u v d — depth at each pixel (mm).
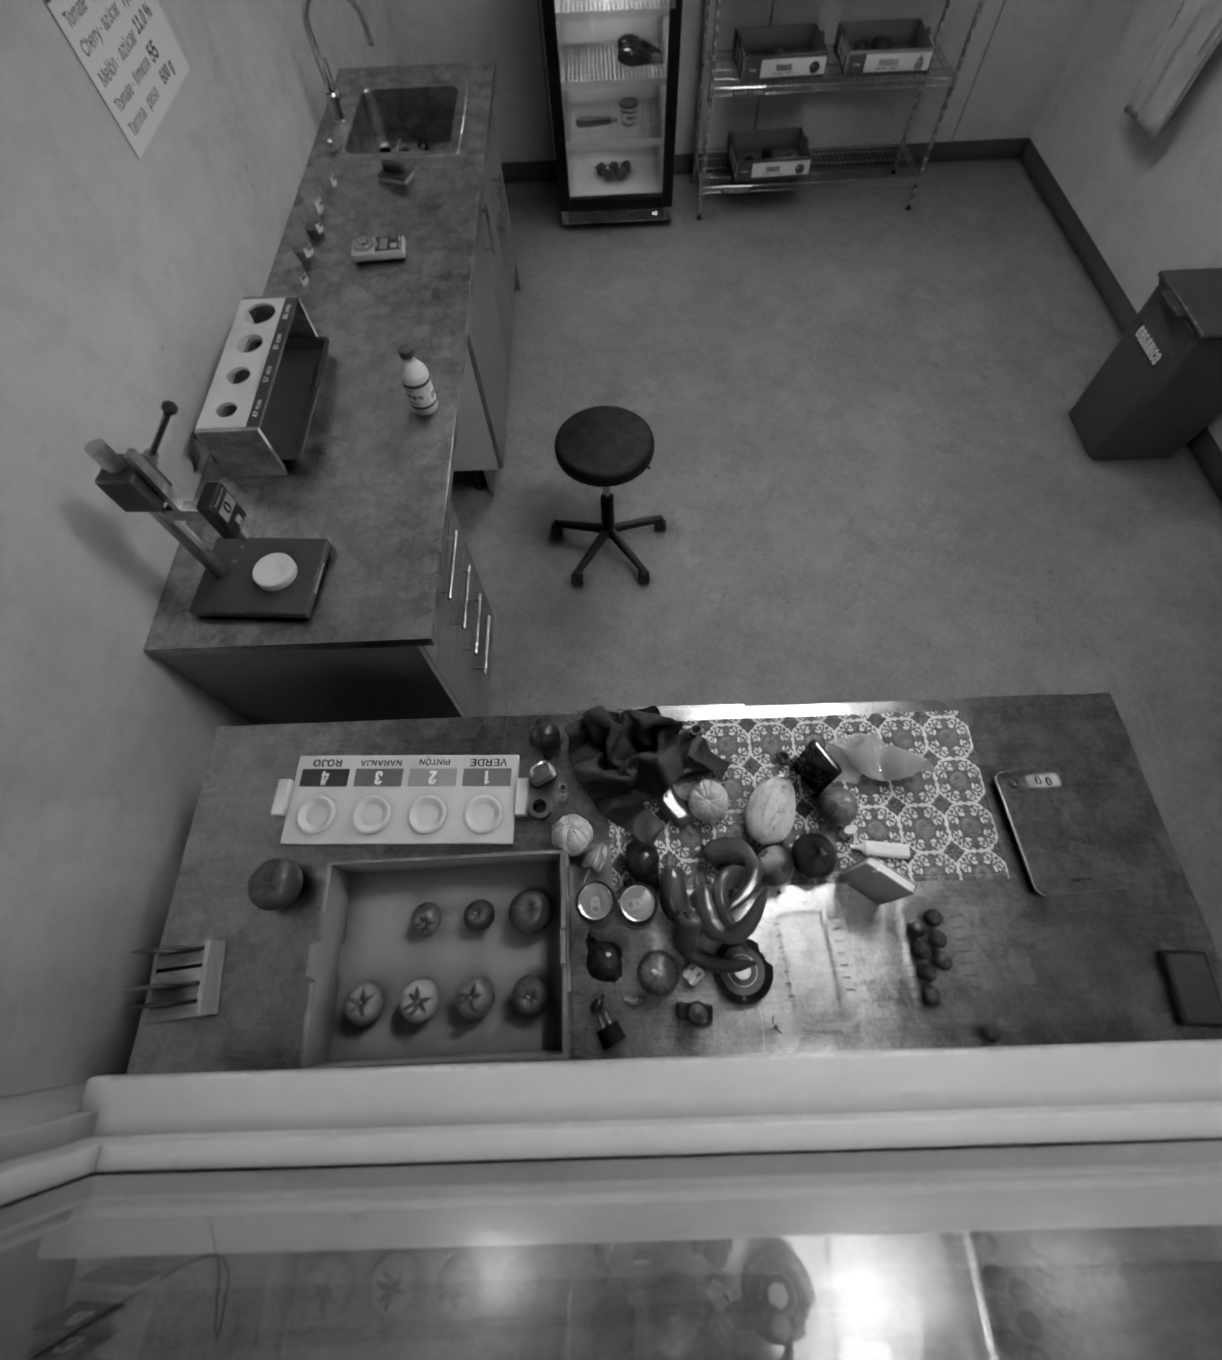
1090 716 1242
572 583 2454
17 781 1065
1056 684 2244
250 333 1586
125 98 1362
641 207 3403
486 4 3078
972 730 1236
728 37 3212
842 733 1239
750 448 2776
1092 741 1220
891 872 991
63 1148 767
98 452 1066
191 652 1371
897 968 1056
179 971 1037
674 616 2409
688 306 3211
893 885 997
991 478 2665
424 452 1585
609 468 2008
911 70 3016
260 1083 854
